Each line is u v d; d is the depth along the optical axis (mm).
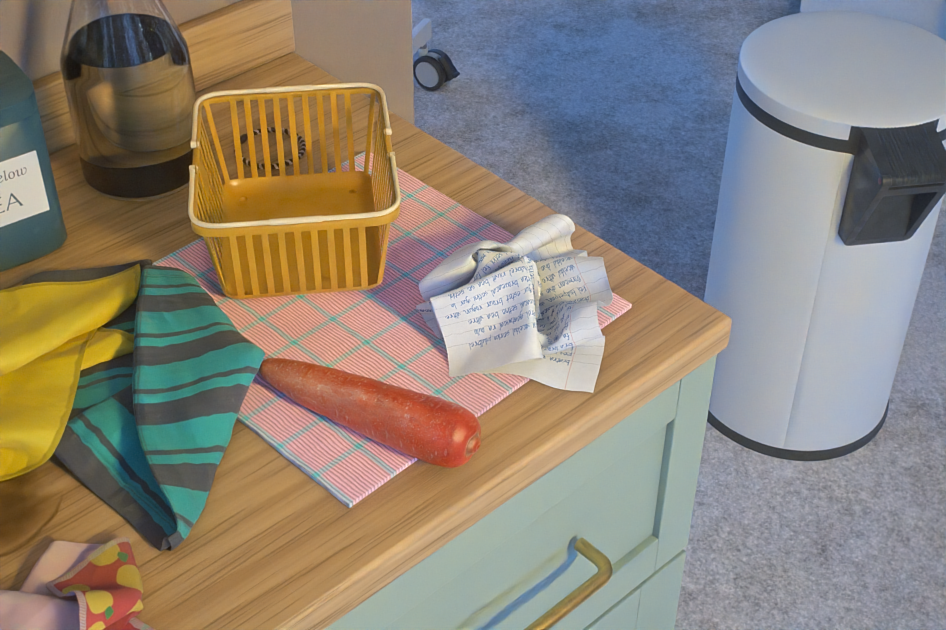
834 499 2032
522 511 890
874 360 1993
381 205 986
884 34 1875
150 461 812
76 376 880
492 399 887
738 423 2102
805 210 1819
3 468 842
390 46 1344
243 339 890
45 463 849
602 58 3023
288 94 1025
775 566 1935
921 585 1910
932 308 2370
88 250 1014
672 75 2968
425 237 1020
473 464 849
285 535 805
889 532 1984
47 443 838
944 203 2607
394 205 909
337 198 1052
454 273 929
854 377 1998
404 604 843
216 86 1192
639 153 2736
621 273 994
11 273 993
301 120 1151
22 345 891
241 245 1006
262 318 949
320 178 1063
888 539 1974
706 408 1009
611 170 2690
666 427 994
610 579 1038
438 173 1091
